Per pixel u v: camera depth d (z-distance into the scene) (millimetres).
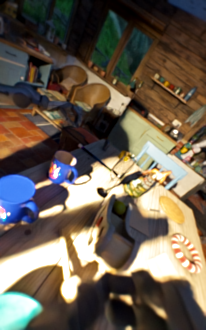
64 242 347
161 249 541
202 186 2021
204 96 2238
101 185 626
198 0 1618
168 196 925
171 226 692
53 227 381
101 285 92
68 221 417
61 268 323
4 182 295
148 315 86
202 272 574
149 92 2517
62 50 2288
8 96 428
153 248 522
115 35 9222
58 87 2319
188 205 2445
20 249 308
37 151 1648
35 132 1893
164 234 617
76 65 2743
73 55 2722
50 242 350
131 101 2280
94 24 2447
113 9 2297
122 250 280
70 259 347
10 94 427
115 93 2756
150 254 494
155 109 2591
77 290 88
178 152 3005
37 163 1515
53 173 466
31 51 1682
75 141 1469
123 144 2609
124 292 91
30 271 291
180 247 612
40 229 359
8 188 291
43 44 2135
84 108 2535
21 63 1683
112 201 435
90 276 344
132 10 2138
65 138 1532
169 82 2344
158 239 573
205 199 3686
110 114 2604
